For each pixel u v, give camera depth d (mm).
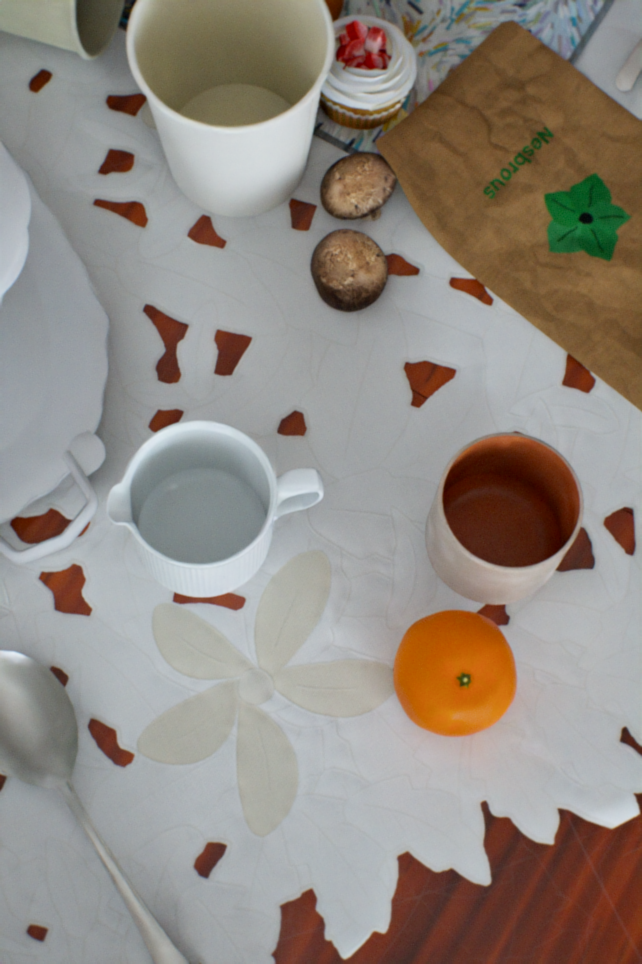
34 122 1047
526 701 944
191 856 906
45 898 895
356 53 1018
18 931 889
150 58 961
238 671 941
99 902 896
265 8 971
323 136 1051
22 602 947
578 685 948
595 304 1025
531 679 948
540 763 932
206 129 899
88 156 1042
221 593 944
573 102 1069
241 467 947
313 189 1042
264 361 1003
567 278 1030
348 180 1008
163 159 1044
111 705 931
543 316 1020
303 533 969
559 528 965
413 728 935
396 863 911
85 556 958
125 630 945
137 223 1029
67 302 995
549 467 930
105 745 924
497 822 922
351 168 1012
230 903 899
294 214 1037
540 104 1066
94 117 1051
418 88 1066
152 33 951
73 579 954
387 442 990
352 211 1010
